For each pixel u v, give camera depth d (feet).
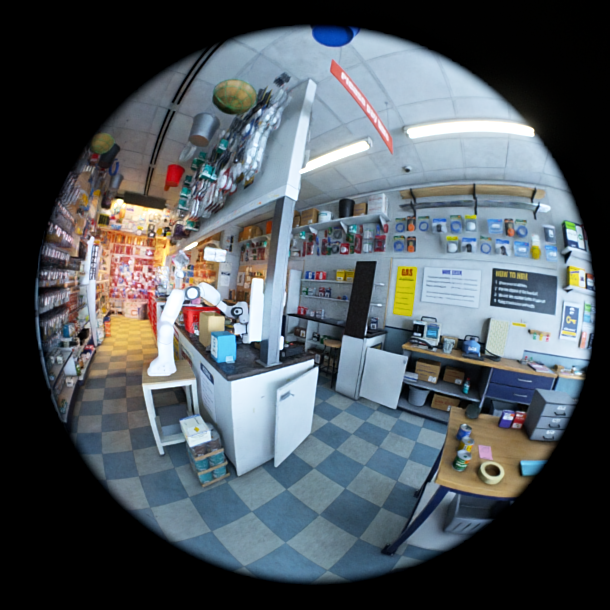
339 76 2.180
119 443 2.818
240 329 5.255
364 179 8.810
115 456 2.346
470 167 5.655
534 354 4.845
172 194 10.784
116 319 13.816
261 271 16.087
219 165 4.909
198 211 5.976
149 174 7.440
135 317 15.934
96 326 8.093
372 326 9.481
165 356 3.751
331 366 9.900
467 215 6.316
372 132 5.462
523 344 5.018
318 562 1.468
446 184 7.169
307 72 3.128
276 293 3.893
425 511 1.478
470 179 6.419
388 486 3.396
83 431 2.250
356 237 9.867
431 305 7.994
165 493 2.197
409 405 6.972
